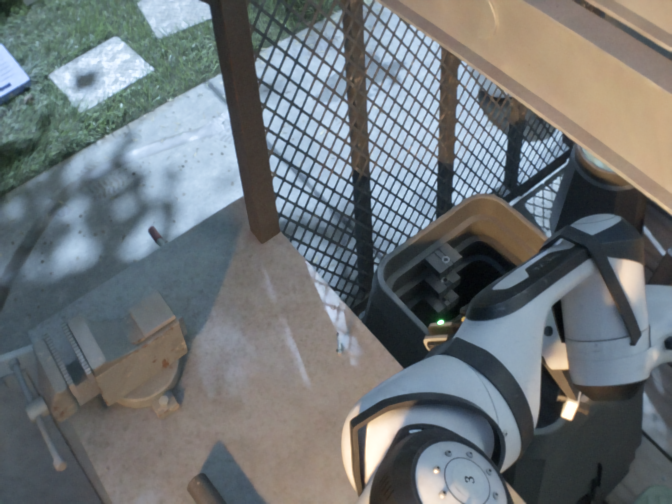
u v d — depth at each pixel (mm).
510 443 628
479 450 508
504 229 1500
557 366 919
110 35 3611
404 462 485
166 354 1113
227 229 1334
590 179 1771
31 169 2990
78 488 1486
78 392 1009
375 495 488
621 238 765
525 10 447
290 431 1075
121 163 2997
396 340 1390
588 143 442
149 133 3104
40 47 3601
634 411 1366
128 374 1081
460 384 614
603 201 1780
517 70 478
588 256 747
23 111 3274
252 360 1156
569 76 441
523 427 636
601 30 408
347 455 604
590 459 1320
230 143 3027
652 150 411
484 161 2871
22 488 1424
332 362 1146
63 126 3180
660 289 849
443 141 1756
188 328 1202
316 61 3345
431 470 476
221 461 1051
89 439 1082
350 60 1401
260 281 1254
